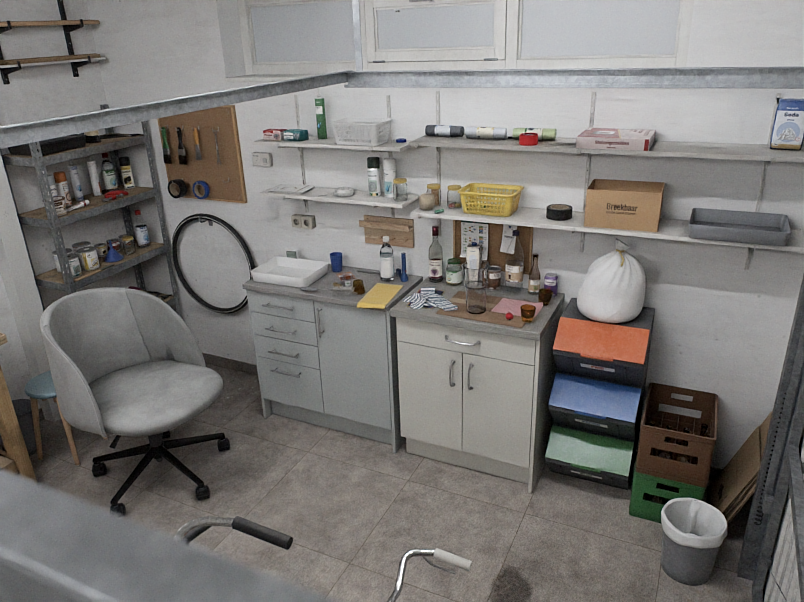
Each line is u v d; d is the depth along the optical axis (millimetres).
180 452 3686
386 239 3453
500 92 3028
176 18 3684
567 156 3000
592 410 2991
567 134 2963
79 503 257
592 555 2852
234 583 216
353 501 3244
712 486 3152
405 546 2950
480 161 3196
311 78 2429
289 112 3581
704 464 2808
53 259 3977
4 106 3571
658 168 2844
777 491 2404
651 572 2750
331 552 2935
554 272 3238
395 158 3396
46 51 3745
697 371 3100
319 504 3234
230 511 3214
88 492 3394
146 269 4587
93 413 2940
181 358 3565
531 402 3039
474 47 3186
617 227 2776
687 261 2934
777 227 2692
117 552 231
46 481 3493
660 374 3188
